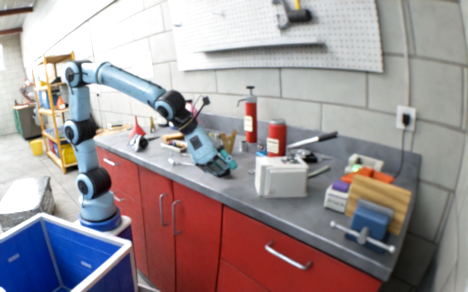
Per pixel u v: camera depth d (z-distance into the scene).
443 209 0.413
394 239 0.374
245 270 0.782
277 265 0.649
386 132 0.650
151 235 1.389
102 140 1.727
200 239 0.992
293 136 1.083
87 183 1.154
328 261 0.485
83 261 1.235
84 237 1.160
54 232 1.305
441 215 0.421
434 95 0.408
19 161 5.090
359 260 0.390
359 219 0.394
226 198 0.792
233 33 1.228
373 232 0.360
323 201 0.625
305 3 0.798
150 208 1.326
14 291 1.214
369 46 0.609
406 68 0.494
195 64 1.574
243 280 0.797
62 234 1.264
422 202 0.513
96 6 2.614
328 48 0.784
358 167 0.687
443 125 0.393
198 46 1.499
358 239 0.370
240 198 0.754
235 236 0.805
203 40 1.444
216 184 0.875
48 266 1.386
